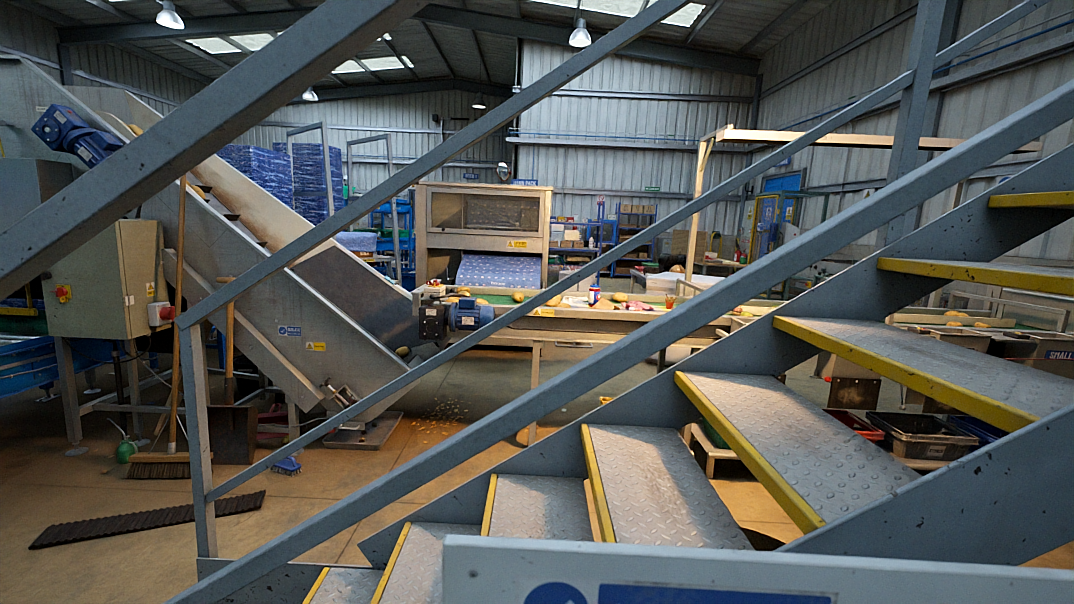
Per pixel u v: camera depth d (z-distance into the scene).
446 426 2.930
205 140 0.531
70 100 2.238
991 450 0.618
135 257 2.186
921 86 1.225
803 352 1.345
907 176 0.543
